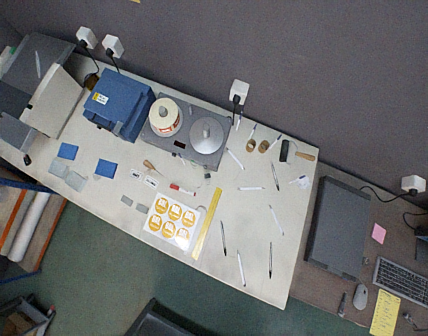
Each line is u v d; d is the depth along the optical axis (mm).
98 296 1459
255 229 788
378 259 837
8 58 808
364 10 356
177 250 767
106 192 825
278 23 469
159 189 829
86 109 834
